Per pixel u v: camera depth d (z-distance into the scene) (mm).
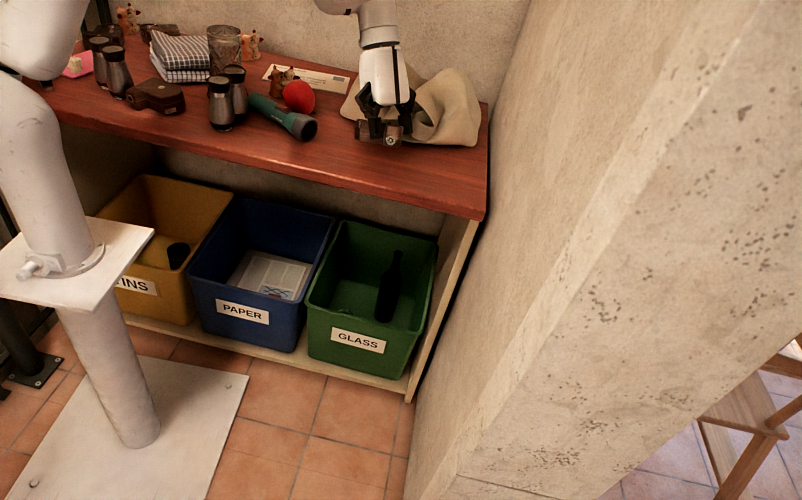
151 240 1725
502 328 673
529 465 656
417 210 1623
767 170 324
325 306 1596
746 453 1030
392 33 863
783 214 343
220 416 1342
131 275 1340
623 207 375
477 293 925
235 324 1416
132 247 857
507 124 1046
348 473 1298
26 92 615
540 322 509
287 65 1289
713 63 294
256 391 1432
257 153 942
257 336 1440
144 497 1154
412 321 1600
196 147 943
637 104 400
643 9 433
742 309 409
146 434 1211
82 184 1321
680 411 519
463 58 1262
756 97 294
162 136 939
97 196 1399
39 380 1328
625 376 496
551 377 518
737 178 332
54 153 670
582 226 454
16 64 591
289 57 1333
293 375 1494
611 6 526
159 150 1640
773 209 342
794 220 345
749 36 273
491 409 615
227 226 1513
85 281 783
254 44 1255
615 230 381
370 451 1354
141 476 1188
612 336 460
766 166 322
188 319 1474
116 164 1452
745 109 300
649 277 404
